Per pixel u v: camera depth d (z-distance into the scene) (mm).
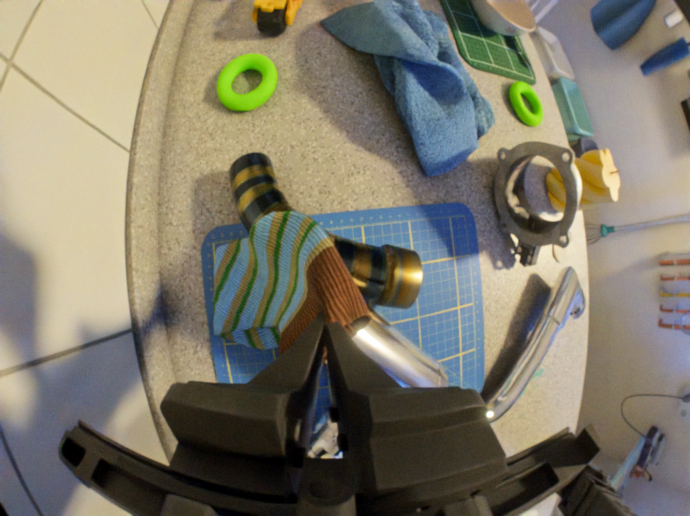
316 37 257
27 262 56
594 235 984
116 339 133
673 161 469
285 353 80
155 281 198
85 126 104
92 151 115
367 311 120
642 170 668
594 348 1007
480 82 292
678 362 407
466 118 218
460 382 248
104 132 128
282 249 173
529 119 286
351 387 66
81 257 106
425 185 262
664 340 525
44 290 68
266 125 239
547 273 285
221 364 210
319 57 255
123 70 137
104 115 124
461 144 238
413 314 245
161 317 199
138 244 175
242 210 185
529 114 283
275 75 232
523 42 328
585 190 229
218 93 220
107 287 132
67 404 65
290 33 252
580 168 232
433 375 178
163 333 197
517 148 223
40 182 66
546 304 254
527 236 238
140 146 176
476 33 301
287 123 243
